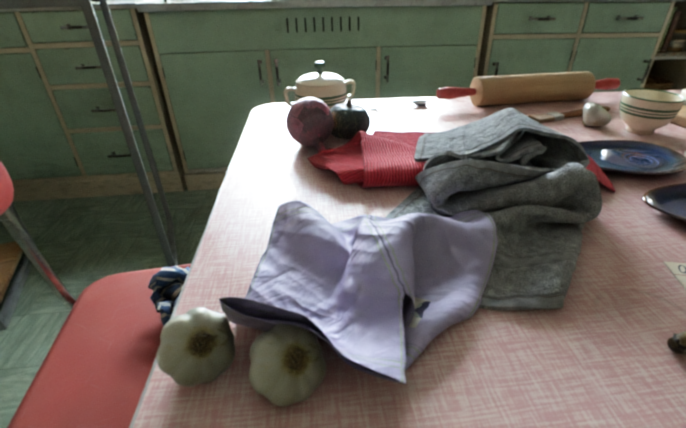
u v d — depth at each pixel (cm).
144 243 168.7
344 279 31.8
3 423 100.0
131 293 73.9
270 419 23.4
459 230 35.7
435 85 195.1
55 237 173.1
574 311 30.8
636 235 39.7
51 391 56.4
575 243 36.2
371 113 75.2
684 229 40.5
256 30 172.9
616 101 82.2
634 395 24.5
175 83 180.8
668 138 63.4
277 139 63.7
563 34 188.3
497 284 32.9
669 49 212.0
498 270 33.9
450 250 35.3
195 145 197.7
